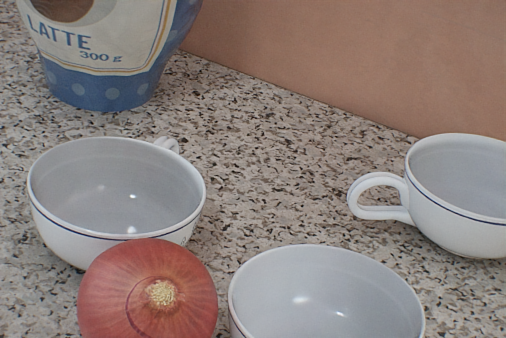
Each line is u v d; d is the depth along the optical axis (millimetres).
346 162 771
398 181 682
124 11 712
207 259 655
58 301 605
